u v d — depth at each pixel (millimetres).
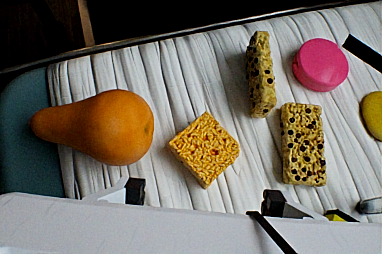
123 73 310
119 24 1291
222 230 113
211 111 305
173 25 996
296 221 125
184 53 325
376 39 360
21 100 294
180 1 900
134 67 313
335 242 111
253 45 300
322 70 309
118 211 119
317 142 285
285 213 160
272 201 161
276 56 336
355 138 309
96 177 271
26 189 264
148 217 117
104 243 99
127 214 118
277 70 329
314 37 349
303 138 285
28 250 91
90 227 107
